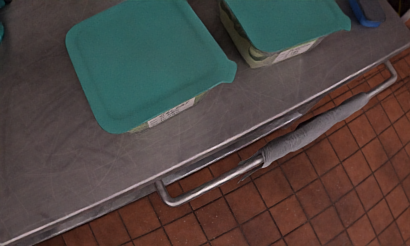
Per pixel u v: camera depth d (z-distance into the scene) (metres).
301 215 1.275
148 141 0.443
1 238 0.376
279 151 0.494
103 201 0.411
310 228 1.256
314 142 1.394
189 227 1.241
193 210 1.267
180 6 0.397
